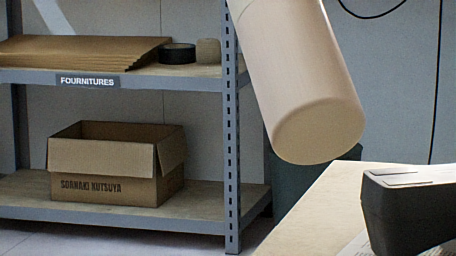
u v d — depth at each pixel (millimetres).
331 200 1111
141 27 3942
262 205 3792
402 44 3702
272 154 3490
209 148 3963
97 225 3862
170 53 3653
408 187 913
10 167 4198
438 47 3595
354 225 1038
